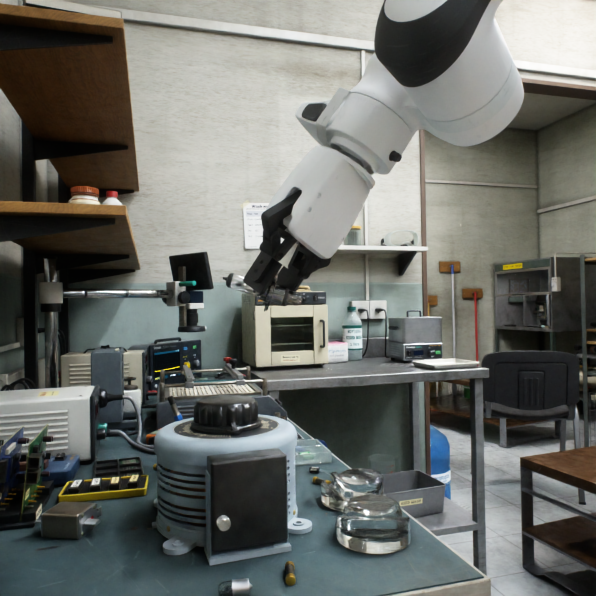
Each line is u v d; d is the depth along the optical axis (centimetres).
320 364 208.4
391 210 248.9
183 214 222.7
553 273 493.7
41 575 56.2
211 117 226.5
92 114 129.3
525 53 270.7
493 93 48.8
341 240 62.4
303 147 237.5
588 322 503.9
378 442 245.4
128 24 217.7
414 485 224.1
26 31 88.8
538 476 320.9
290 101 236.2
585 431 344.6
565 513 264.2
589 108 523.7
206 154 225.7
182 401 119.4
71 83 111.4
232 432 65.9
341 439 240.5
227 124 228.3
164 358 177.7
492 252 577.0
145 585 53.8
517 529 246.5
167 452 64.4
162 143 220.7
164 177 220.8
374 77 56.5
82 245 130.3
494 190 578.9
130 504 76.2
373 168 58.2
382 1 249.2
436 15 42.6
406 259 241.8
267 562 58.2
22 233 88.2
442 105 49.4
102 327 213.3
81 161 170.1
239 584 50.9
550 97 499.2
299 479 85.9
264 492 59.8
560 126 560.8
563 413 281.9
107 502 77.1
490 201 577.3
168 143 221.4
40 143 148.2
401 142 57.3
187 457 62.7
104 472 88.8
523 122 567.3
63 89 114.4
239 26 228.1
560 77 276.4
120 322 215.2
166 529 65.2
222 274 226.8
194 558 59.4
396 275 249.1
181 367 186.8
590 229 524.6
